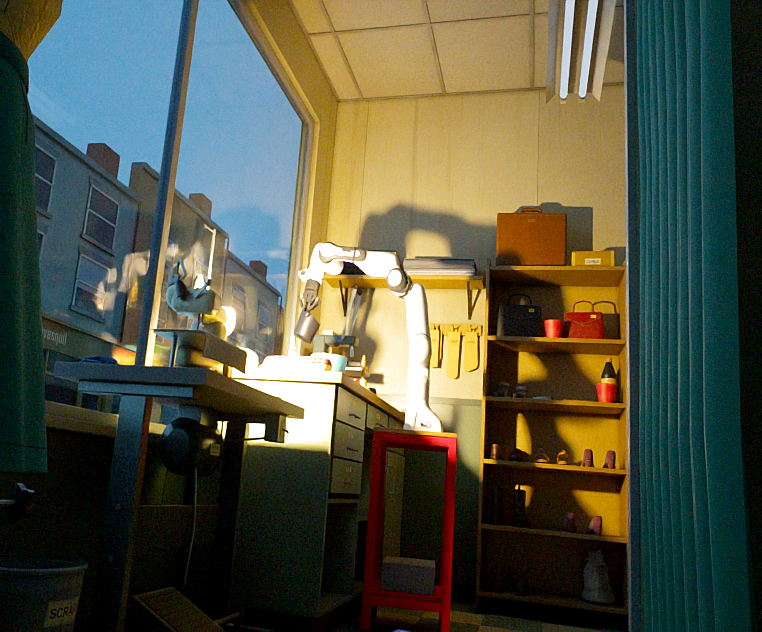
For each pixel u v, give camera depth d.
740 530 0.711
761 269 1.311
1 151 1.076
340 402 2.657
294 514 2.543
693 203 0.867
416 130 4.420
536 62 4.009
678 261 0.937
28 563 1.720
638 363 1.332
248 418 2.506
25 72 1.183
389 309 4.214
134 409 1.863
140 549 1.967
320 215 4.285
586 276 3.754
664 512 0.995
